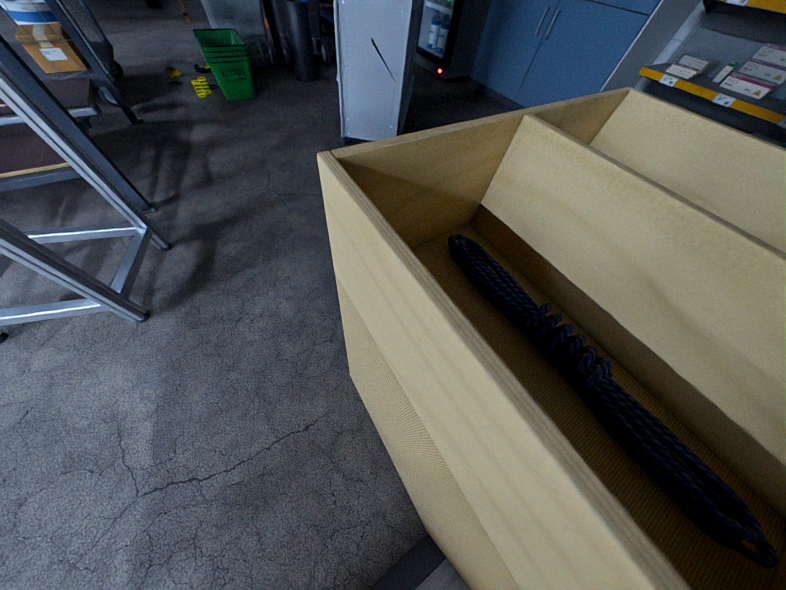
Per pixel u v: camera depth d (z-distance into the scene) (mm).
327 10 2813
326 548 597
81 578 540
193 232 1118
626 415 230
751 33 1343
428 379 171
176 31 2689
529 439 97
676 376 242
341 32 1185
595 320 288
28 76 742
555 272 307
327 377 817
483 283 326
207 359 817
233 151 1502
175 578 551
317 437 721
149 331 852
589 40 1567
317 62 2462
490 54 2106
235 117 1739
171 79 1999
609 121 382
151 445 679
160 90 1874
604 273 261
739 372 204
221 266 1027
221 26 1961
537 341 269
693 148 323
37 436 669
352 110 1457
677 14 1436
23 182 899
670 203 200
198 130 1602
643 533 80
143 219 918
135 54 2229
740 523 196
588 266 272
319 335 896
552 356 274
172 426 707
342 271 278
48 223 1077
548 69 1804
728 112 1496
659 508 213
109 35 2446
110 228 916
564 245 285
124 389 749
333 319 936
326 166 183
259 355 838
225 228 1147
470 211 371
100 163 963
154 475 645
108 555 562
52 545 563
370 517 635
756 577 194
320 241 1152
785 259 166
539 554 129
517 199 313
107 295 731
